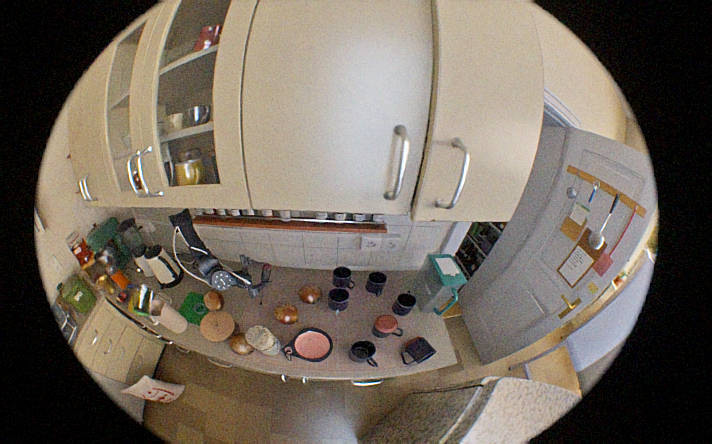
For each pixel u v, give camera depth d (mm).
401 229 774
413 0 90
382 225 707
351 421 581
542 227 731
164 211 695
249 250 844
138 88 131
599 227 312
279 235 786
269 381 832
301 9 112
